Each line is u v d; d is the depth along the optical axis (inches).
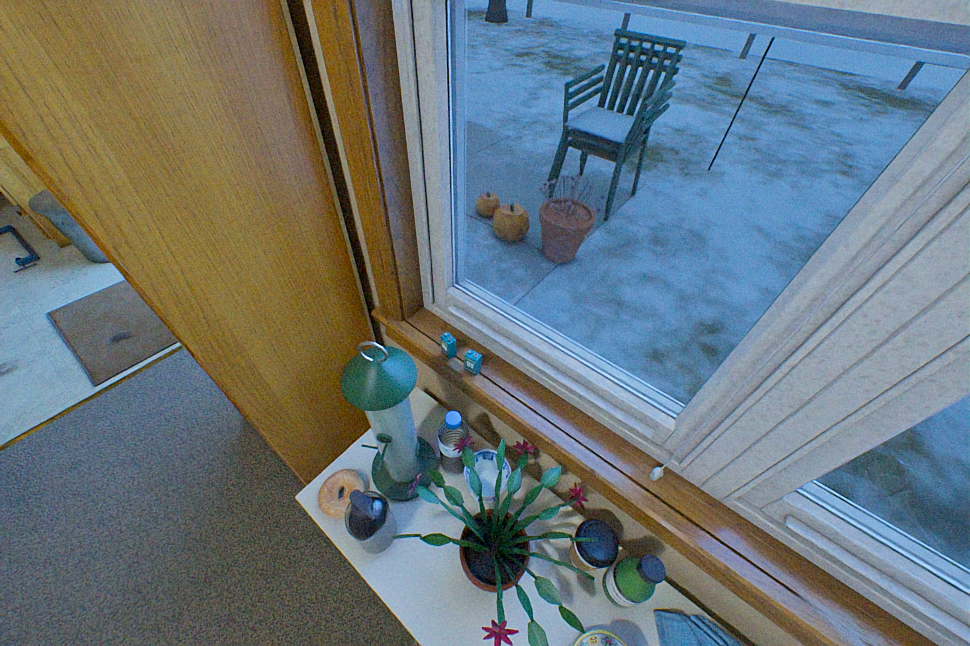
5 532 52.33
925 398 12.69
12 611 46.66
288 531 53.86
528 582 24.10
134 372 70.47
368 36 16.75
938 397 12.45
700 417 19.35
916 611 17.59
